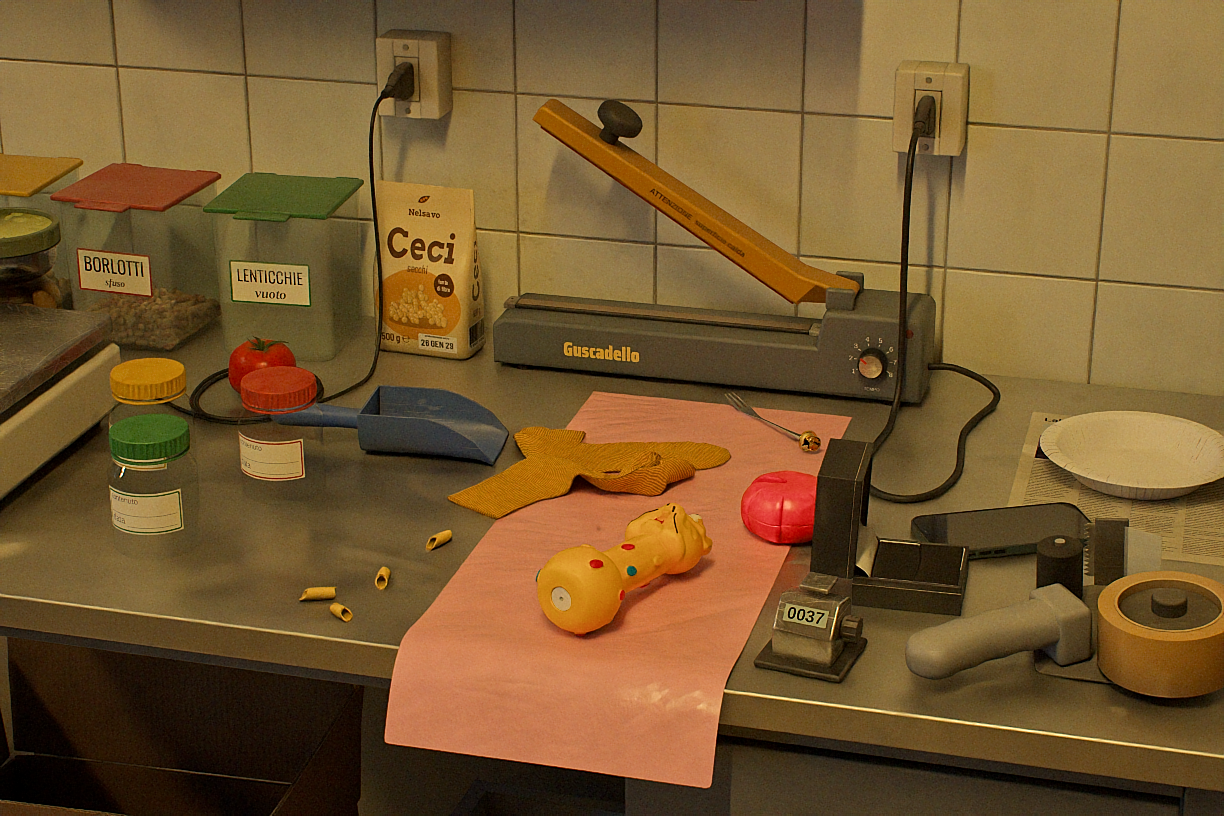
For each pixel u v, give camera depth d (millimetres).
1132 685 1660
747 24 2238
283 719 2396
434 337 2318
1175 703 1666
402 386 2132
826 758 1720
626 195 2338
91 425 2115
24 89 2481
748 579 1854
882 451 2100
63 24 2439
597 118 2316
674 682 1695
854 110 2241
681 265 2350
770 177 2290
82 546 1916
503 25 2307
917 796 1710
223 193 2308
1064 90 2179
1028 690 1684
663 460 2007
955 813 1706
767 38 2238
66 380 2068
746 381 2228
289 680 2381
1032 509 1958
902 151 2195
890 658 1731
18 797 2500
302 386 1966
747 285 2339
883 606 1806
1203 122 2154
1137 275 2226
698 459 2071
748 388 2247
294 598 1826
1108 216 2212
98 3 2419
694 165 2307
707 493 2012
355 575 1864
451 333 2309
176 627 1799
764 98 2261
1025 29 2167
